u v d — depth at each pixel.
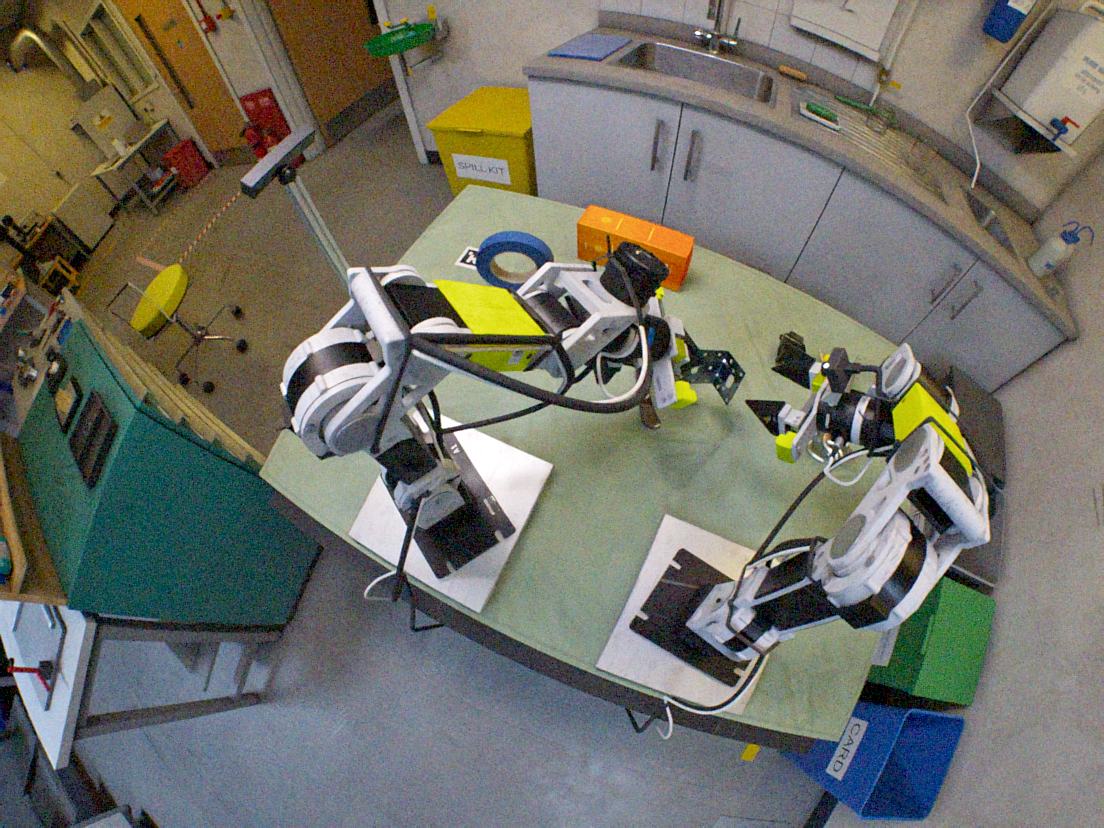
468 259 0.770
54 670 0.326
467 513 0.553
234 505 0.820
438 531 0.540
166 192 2.383
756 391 0.647
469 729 1.066
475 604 0.535
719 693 0.473
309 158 2.201
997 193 0.680
